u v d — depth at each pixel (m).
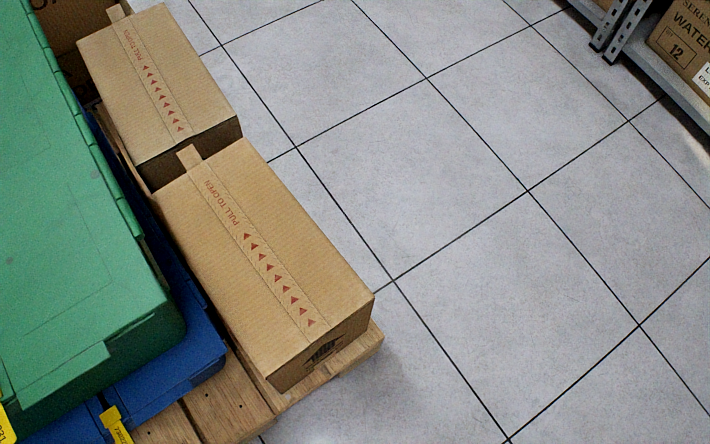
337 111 1.300
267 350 0.684
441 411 0.998
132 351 0.558
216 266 0.732
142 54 0.897
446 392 1.015
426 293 1.103
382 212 1.182
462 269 1.128
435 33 1.426
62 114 0.503
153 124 0.835
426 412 0.997
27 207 0.457
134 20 0.937
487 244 1.154
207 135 0.842
